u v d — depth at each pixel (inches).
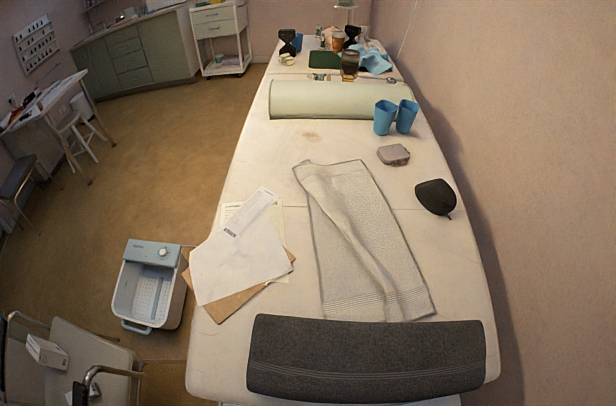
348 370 12.53
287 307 17.59
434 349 13.02
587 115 10.54
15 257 37.75
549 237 15.98
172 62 78.49
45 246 42.51
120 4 63.82
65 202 52.14
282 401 13.36
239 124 71.22
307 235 21.32
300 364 12.80
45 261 39.91
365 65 40.40
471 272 19.17
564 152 13.98
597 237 10.15
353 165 26.04
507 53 19.36
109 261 43.20
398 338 13.64
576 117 11.88
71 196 53.61
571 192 13.39
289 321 14.45
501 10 17.71
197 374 13.93
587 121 10.67
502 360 18.84
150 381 30.06
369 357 12.96
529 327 16.38
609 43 5.50
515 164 21.24
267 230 21.27
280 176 25.24
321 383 12.06
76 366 16.04
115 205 52.39
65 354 16.03
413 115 27.33
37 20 31.73
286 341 13.61
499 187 24.25
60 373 14.44
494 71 22.61
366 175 25.25
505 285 21.69
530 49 15.53
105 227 48.30
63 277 38.64
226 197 23.50
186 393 30.05
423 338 13.54
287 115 30.78
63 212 49.93
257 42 92.16
